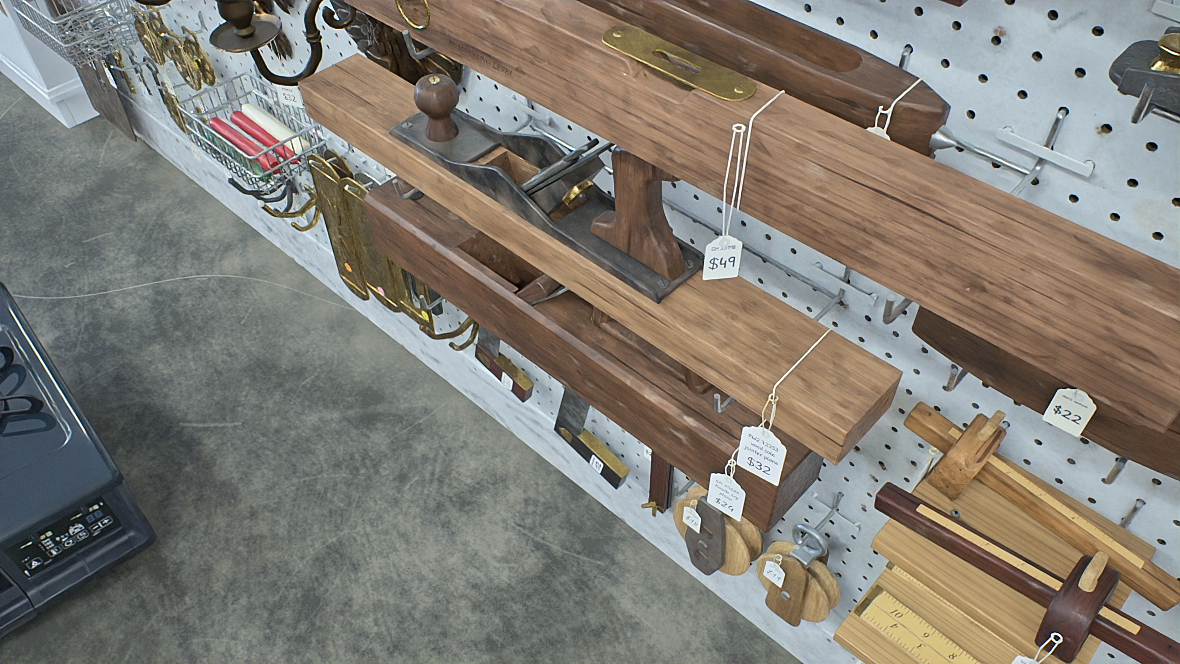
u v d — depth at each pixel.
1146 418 0.435
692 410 0.829
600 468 1.150
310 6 0.926
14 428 1.168
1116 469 0.524
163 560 1.251
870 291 0.731
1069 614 0.584
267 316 1.554
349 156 1.258
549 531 1.276
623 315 0.718
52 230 1.704
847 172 0.473
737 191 0.535
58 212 1.738
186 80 1.389
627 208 0.680
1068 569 0.656
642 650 1.162
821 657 1.108
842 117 0.572
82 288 1.602
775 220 0.528
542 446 1.337
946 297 0.475
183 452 1.370
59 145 1.878
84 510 1.132
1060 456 0.690
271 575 1.235
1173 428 0.516
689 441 0.836
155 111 1.736
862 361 0.650
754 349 0.659
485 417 1.409
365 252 1.272
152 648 1.169
